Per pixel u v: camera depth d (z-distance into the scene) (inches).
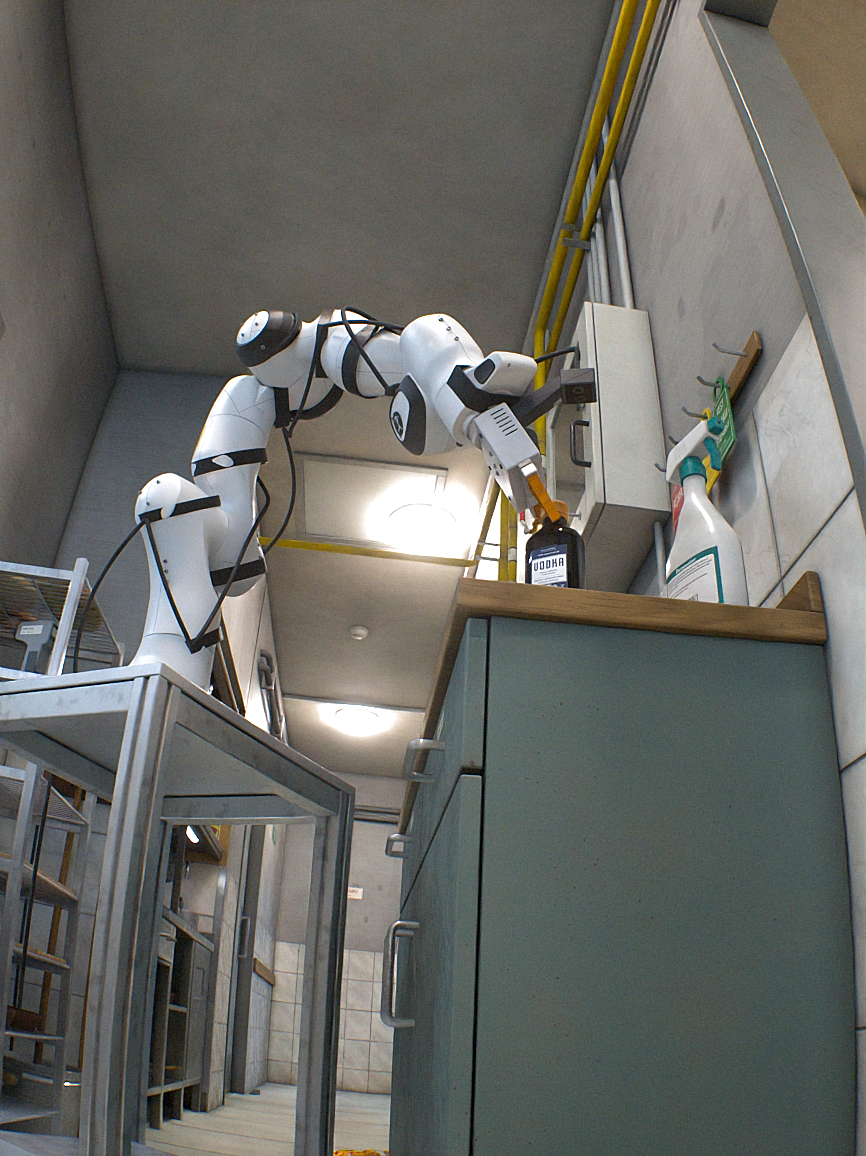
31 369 95.75
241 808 49.69
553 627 33.17
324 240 111.17
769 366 43.40
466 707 31.05
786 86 49.93
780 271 42.46
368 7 82.25
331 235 110.46
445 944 28.78
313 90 91.47
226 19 82.43
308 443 147.64
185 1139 92.81
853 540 33.33
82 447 119.03
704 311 54.28
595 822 29.41
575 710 31.53
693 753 31.30
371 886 277.44
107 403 127.64
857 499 33.28
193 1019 124.90
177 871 116.93
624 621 33.30
